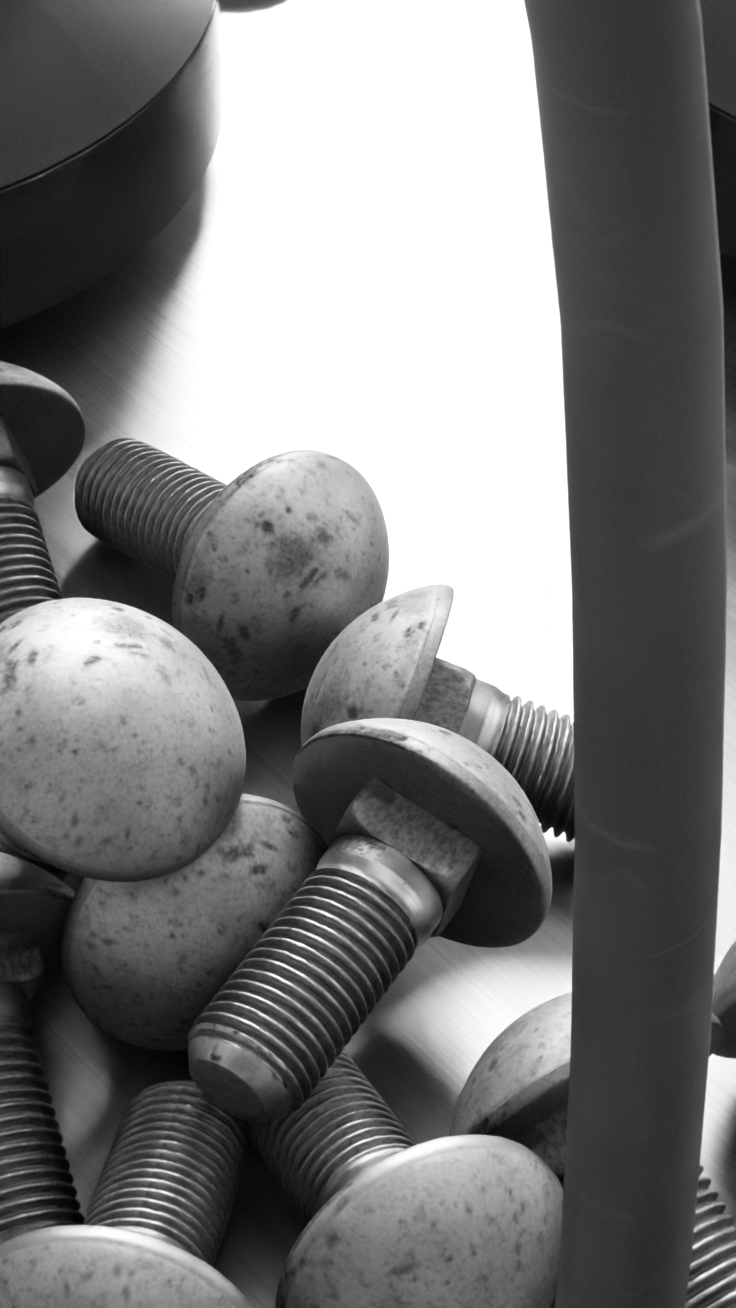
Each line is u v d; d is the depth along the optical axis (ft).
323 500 1.096
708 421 0.361
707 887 0.400
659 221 0.343
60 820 0.931
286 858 0.985
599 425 0.360
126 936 0.969
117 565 1.197
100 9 1.253
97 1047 1.029
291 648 1.100
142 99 1.252
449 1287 0.875
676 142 0.338
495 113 1.424
